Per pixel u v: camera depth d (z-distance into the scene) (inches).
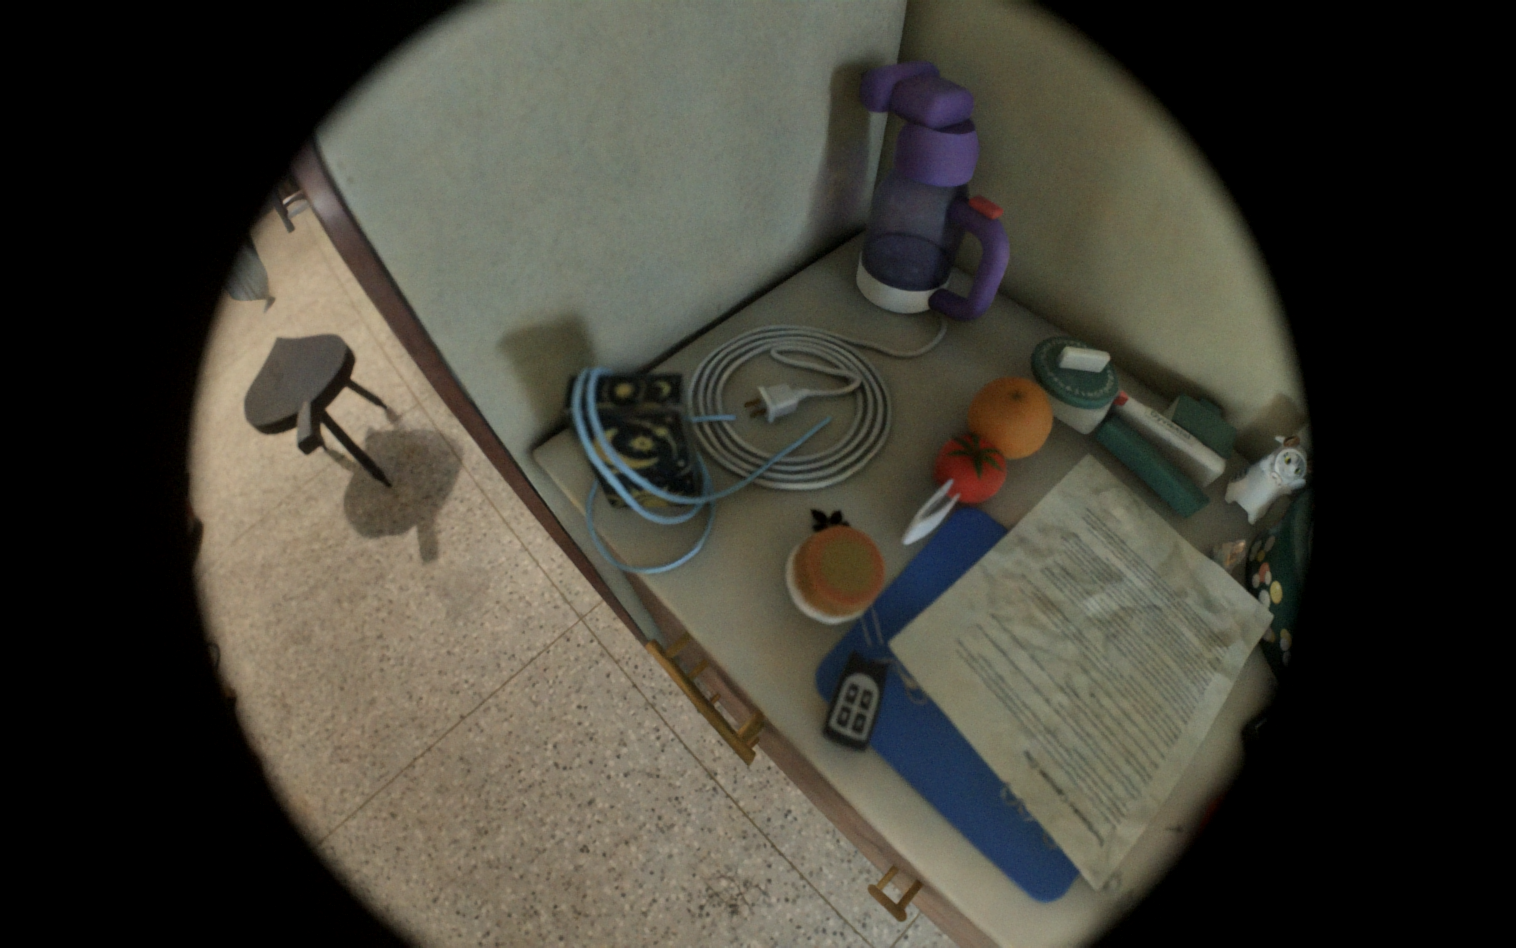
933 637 13.80
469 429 15.39
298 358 46.57
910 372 19.05
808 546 13.05
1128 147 14.34
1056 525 15.69
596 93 11.35
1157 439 16.38
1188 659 13.32
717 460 16.79
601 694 44.67
